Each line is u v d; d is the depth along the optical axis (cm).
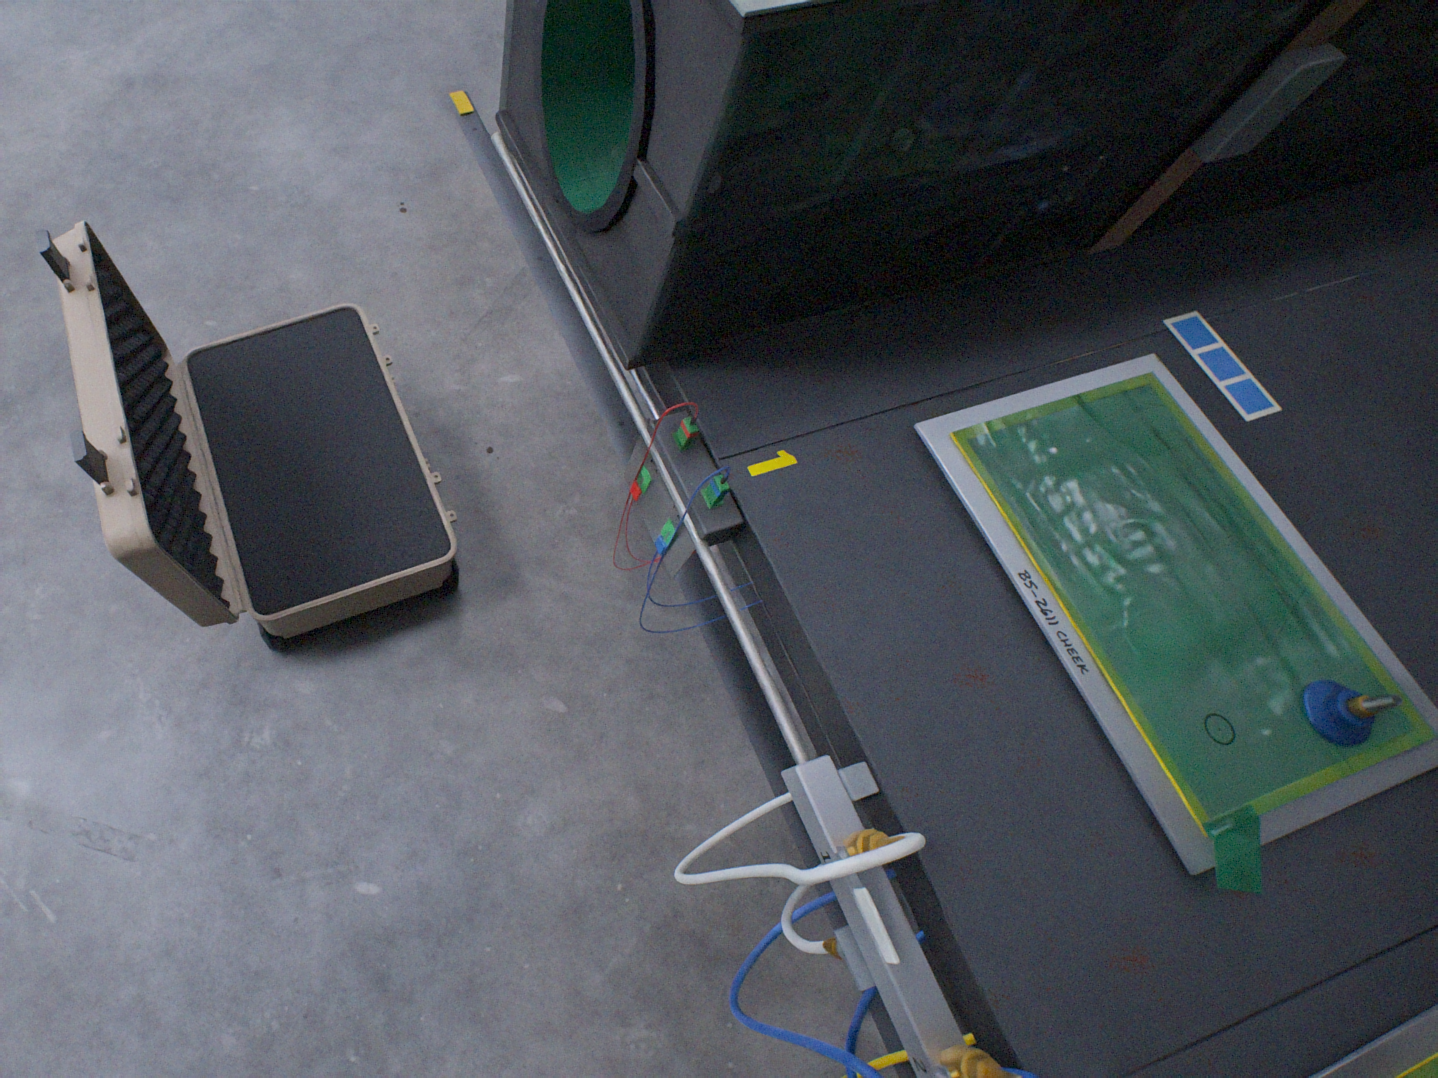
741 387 84.7
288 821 127.8
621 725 133.1
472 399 160.7
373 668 138.1
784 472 80.3
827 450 81.3
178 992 117.5
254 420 140.1
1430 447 80.2
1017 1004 60.0
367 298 172.2
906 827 65.9
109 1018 116.1
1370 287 89.6
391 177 187.6
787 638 77.3
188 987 117.8
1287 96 69.8
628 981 117.0
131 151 193.9
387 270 175.4
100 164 192.3
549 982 117.2
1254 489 76.5
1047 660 71.5
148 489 103.5
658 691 135.3
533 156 96.6
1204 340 86.3
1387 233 93.2
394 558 128.6
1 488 154.6
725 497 80.3
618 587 143.4
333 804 128.8
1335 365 84.9
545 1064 112.7
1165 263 91.4
